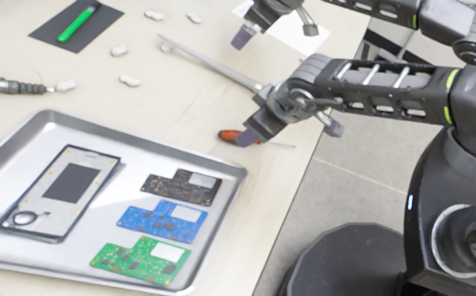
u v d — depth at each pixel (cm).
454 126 47.4
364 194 194.3
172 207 63.9
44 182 55.6
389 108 241.8
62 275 50.1
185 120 73.9
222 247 65.2
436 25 63.7
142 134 68.1
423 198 86.6
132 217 60.0
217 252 64.4
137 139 65.2
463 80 44.2
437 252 78.6
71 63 68.1
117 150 64.4
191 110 75.8
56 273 49.9
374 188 199.9
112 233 57.8
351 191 190.8
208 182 69.2
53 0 72.5
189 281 59.4
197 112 76.2
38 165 57.3
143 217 60.8
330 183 186.6
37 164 57.3
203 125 75.4
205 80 81.2
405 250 84.1
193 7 90.2
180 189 66.1
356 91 48.4
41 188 55.0
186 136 72.3
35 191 54.5
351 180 194.6
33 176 56.3
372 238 154.7
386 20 66.7
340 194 186.3
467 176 98.9
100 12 76.2
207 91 80.0
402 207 203.4
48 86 64.0
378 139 221.3
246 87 86.0
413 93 45.4
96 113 65.8
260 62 92.3
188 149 68.3
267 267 149.2
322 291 132.0
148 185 63.7
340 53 110.7
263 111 59.6
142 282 56.5
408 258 82.3
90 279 51.5
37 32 67.5
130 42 76.5
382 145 220.4
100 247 56.1
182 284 59.1
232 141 75.5
